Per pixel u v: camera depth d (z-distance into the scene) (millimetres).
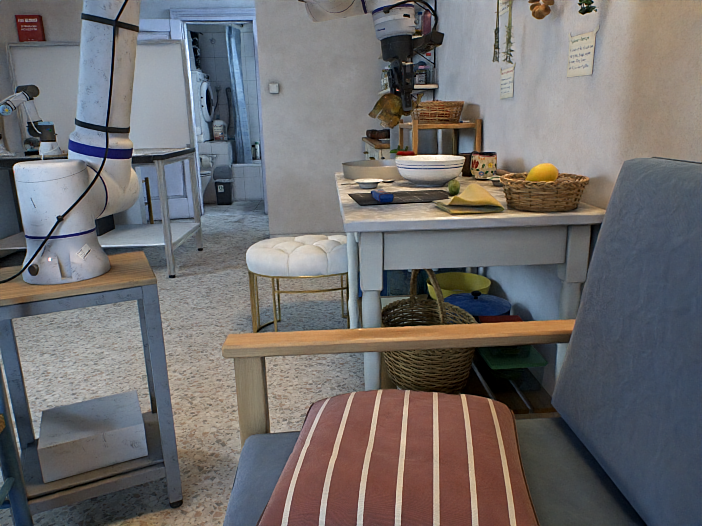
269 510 775
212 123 7301
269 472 987
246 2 5429
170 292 3363
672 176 861
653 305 845
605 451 912
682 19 1043
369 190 1769
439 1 3141
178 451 1759
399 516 744
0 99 4202
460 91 2737
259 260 2414
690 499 710
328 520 750
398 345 1130
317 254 2397
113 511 1496
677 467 743
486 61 2289
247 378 1145
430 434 880
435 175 1768
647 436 817
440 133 3242
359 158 4484
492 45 2201
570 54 1513
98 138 1410
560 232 1369
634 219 923
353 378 2219
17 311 1226
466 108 2635
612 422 907
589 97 1417
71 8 4072
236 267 3888
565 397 1063
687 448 731
